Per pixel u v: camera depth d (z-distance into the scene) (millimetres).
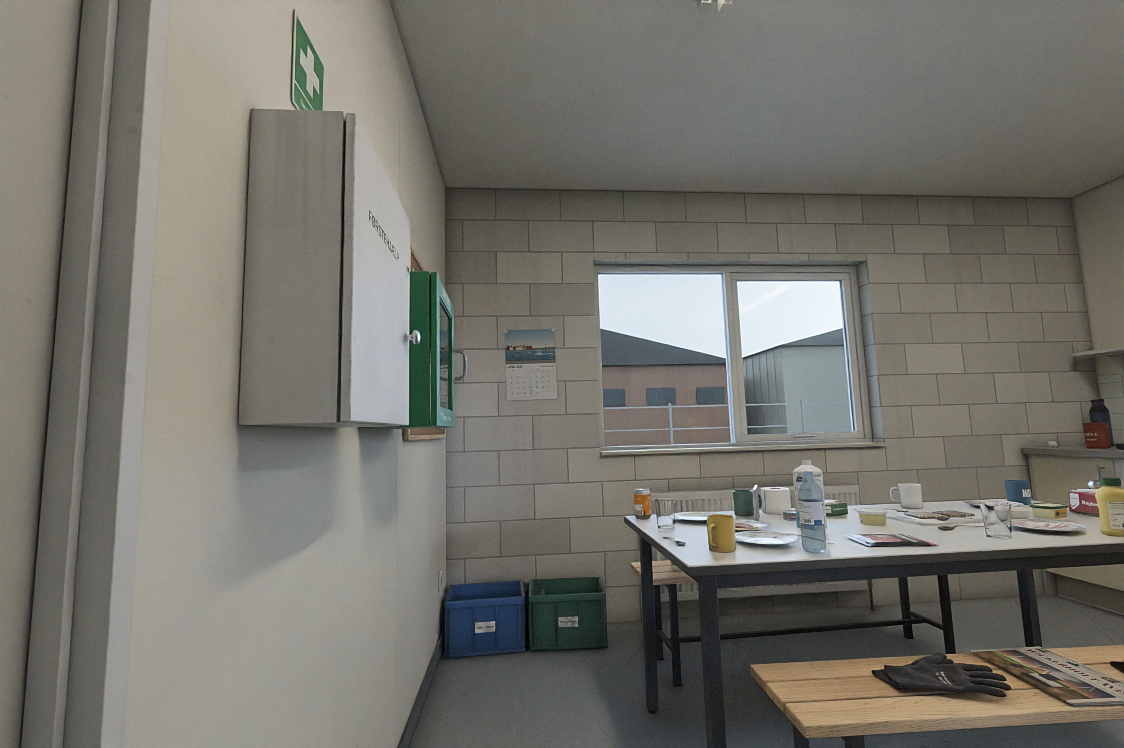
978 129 2639
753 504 2032
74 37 552
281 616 877
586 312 3090
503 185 3090
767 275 3347
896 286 3301
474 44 1965
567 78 2170
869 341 3287
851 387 3331
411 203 2062
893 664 1359
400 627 1742
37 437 501
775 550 1453
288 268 779
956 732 1789
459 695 2140
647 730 1853
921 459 3183
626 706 2018
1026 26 1954
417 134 2220
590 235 3147
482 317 3028
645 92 2274
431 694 2155
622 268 3247
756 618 2902
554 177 3011
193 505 645
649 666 1976
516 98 2290
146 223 567
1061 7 1868
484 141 2619
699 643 2588
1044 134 2703
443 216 2998
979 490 3195
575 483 2968
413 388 1336
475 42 1955
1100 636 2535
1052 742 1719
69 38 546
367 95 1459
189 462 638
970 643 2498
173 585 605
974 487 3195
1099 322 3340
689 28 1917
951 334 3299
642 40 1969
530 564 2894
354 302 793
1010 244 3413
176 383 617
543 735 1841
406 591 1843
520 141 2629
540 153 2747
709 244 3213
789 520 1900
